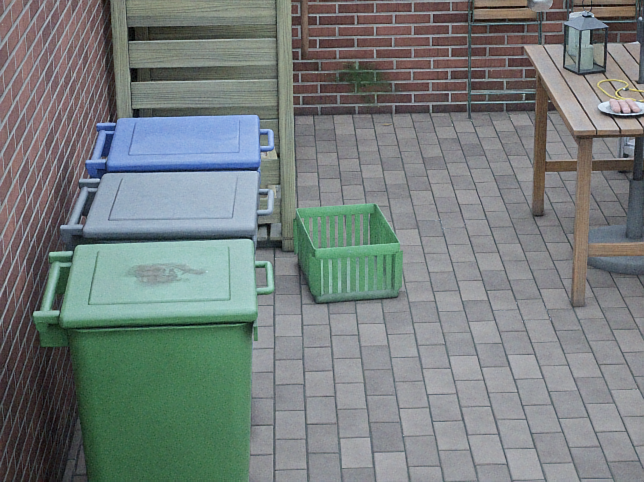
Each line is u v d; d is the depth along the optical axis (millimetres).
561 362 5821
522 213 7295
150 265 4067
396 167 7942
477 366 5797
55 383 4979
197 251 4154
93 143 6092
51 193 4982
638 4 8642
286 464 5141
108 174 4765
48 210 4912
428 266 6710
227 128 5169
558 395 5574
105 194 4597
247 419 3959
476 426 5367
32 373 4542
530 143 8275
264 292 3948
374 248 6305
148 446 3945
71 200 5439
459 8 8624
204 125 5203
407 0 8601
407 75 8744
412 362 5839
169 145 5007
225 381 3888
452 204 7421
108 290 3917
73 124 5532
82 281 3986
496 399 5551
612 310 6255
